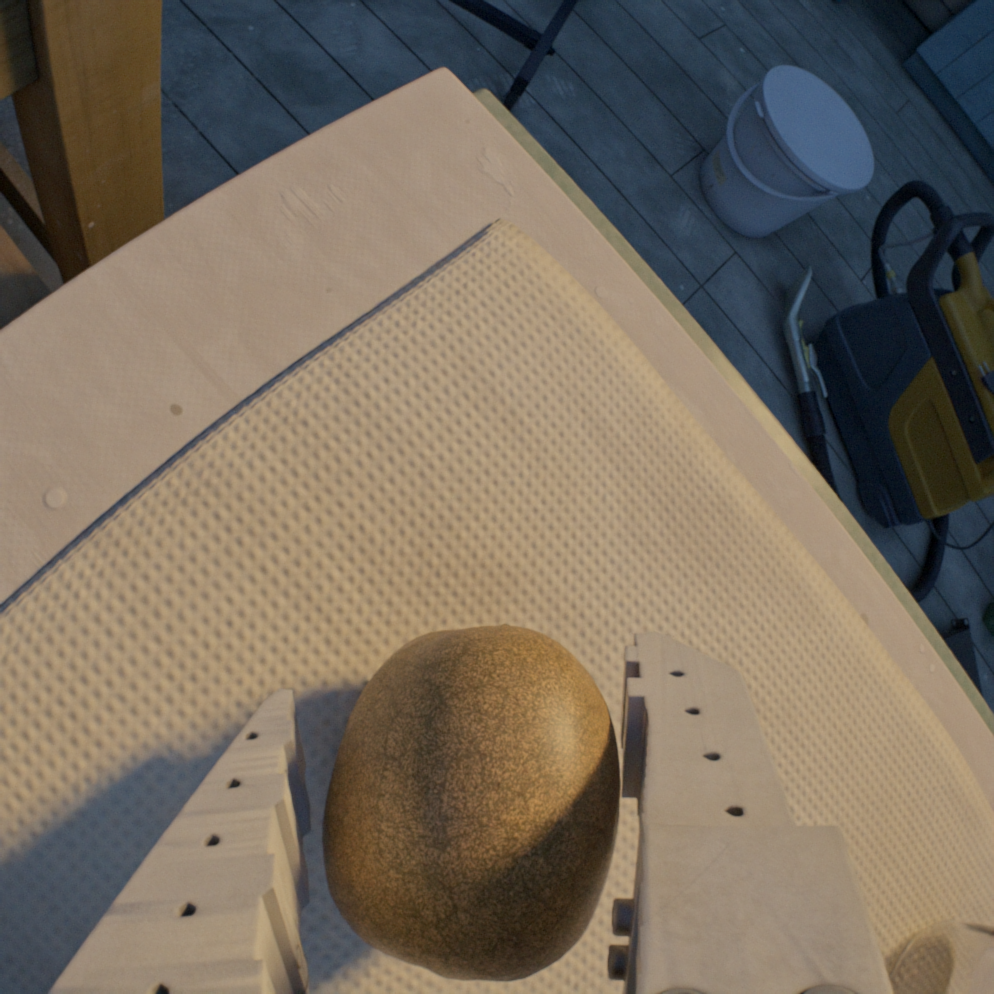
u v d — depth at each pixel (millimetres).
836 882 50
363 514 127
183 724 108
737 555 156
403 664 96
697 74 1518
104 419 116
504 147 162
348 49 1172
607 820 86
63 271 587
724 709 91
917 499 1264
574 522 142
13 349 112
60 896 94
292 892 79
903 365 1217
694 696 95
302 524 123
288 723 93
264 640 116
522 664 88
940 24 2108
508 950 76
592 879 83
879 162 1737
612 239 194
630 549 146
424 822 78
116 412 117
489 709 83
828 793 151
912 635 177
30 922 91
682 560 150
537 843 78
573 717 86
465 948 76
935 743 167
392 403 134
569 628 138
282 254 135
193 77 1046
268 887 65
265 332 130
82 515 111
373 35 1199
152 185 491
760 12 1708
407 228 147
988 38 1680
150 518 114
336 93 1140
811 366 1351
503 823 77
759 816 70
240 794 79
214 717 110
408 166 151
